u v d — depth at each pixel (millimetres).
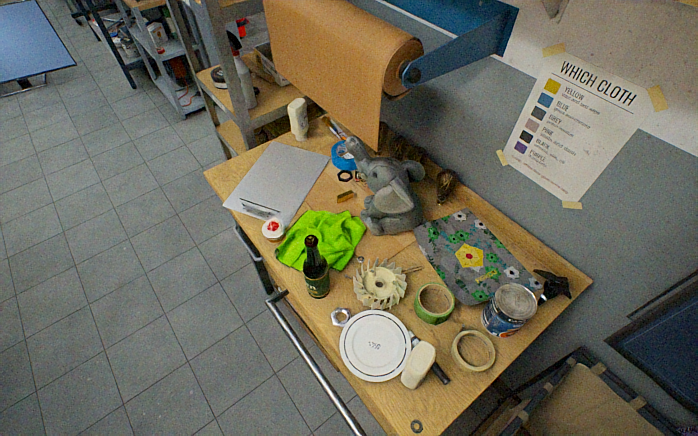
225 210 2248
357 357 814
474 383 785
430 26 910
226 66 1067
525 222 980
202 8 971
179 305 1864
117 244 2107
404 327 843
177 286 1929
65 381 1643
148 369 1668
